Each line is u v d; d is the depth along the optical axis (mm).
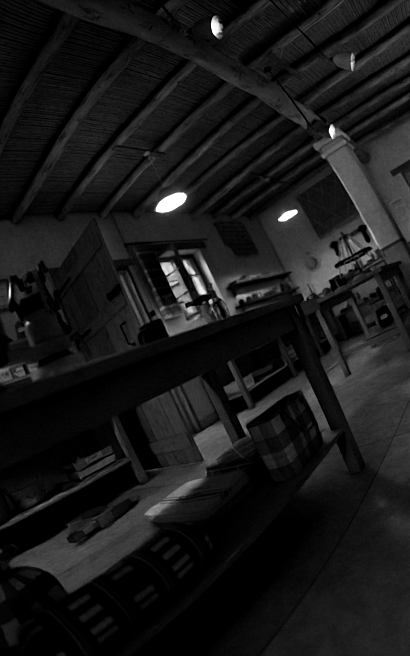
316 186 6392
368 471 1292
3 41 1600
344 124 4802
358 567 771
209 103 3134
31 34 1645
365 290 6359
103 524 2047
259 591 865
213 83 3000
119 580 614
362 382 2766
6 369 2807
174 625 828
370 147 5656
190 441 2723
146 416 3040
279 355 5538
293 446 1131
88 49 1996
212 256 5724
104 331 3144
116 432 2876
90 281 3109
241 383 4151
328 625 610
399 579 641
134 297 4403
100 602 554
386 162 5564
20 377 2787
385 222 3799
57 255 3765
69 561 1629
